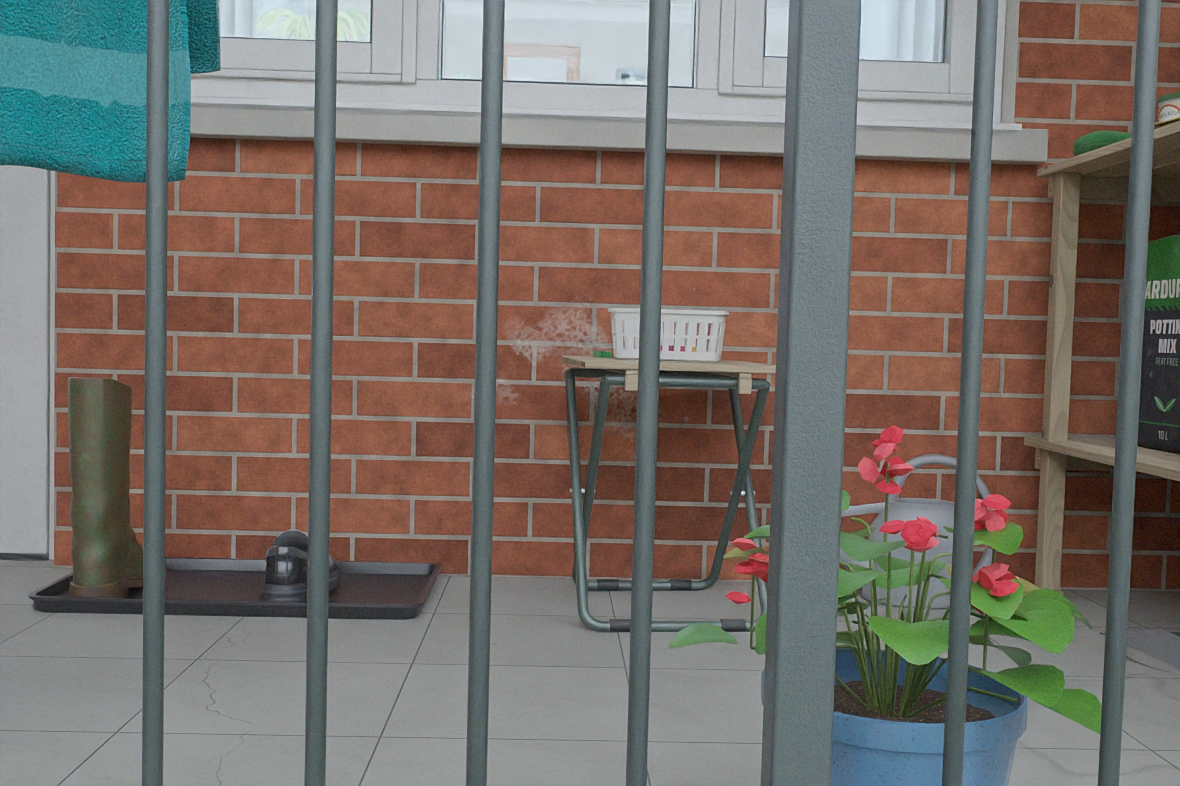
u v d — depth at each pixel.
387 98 2.250
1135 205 0.764
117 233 2.190
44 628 1.779
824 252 0.745
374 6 2.224
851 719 0.866
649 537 0.766
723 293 2.229
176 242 2.194
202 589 2.054
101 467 1.887
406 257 2.208
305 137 2.148
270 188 2.194
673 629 1.858
